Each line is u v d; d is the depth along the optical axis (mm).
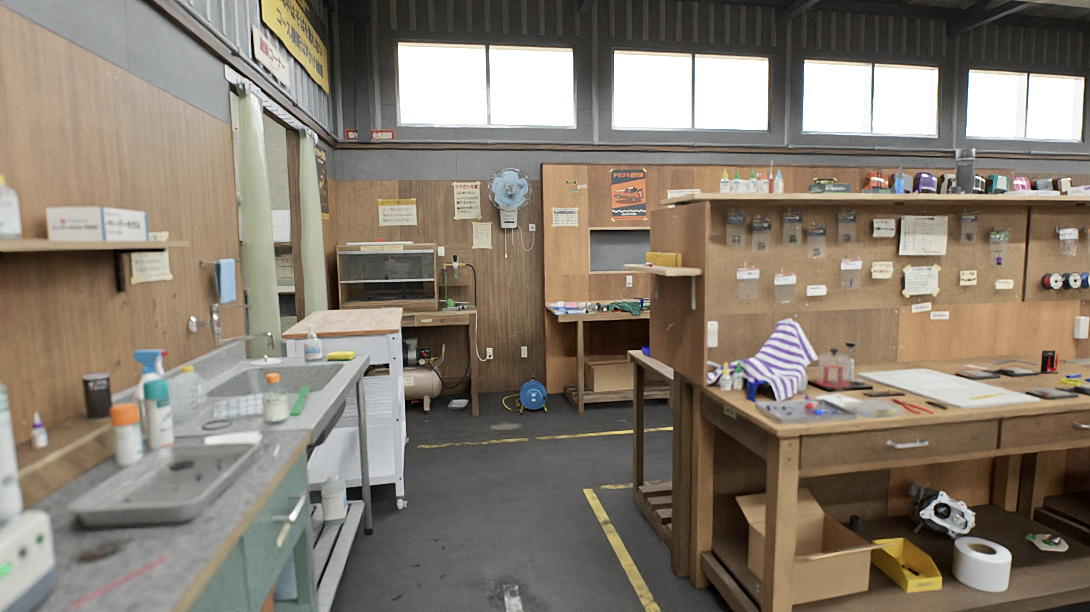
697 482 2027
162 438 1304
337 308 4396
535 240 4774
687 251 1915
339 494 2261
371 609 1972
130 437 1211
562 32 4628
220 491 1053
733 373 1861
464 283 4481
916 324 2196
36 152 1229
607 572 2179
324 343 2580
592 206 4674
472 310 4132
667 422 3977
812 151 5074
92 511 916
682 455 2088
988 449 1607
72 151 1352
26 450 1099
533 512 2681
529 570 2202
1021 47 5344
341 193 4479
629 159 4835
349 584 2121
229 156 2340
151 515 939
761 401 1699
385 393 3107
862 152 5158
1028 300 2276
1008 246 2232
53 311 1271
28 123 1206
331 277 4220
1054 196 2098
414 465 3275
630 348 4859
